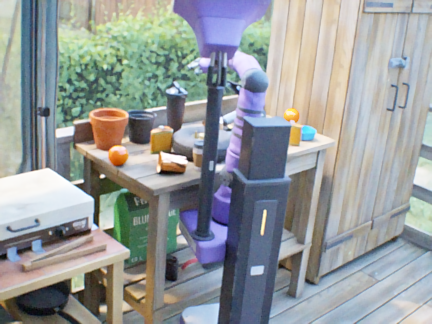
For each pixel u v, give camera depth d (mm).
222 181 2249
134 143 2535
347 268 3428
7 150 4671
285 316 2934
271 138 1953
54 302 2215
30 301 2202
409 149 3464
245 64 2164
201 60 2515
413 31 3072
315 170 2836
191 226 2238
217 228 2241
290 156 2616
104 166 2326
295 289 3074
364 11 2686
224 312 2201
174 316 2853
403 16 2955
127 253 1986
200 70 2561
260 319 2207
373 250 3660
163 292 2353
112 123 2355
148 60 5651
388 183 3411
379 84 2991
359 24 2709
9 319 2562
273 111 3197
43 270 1818
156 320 2378
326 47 2867
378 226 3466
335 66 2850
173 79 5971
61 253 1920
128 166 2296
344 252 3307
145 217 2619
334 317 2954
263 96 2124
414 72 3216
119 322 2103
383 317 2982
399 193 3556
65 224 1983
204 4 1859
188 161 2398
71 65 5137
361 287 3243
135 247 2641
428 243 3703
